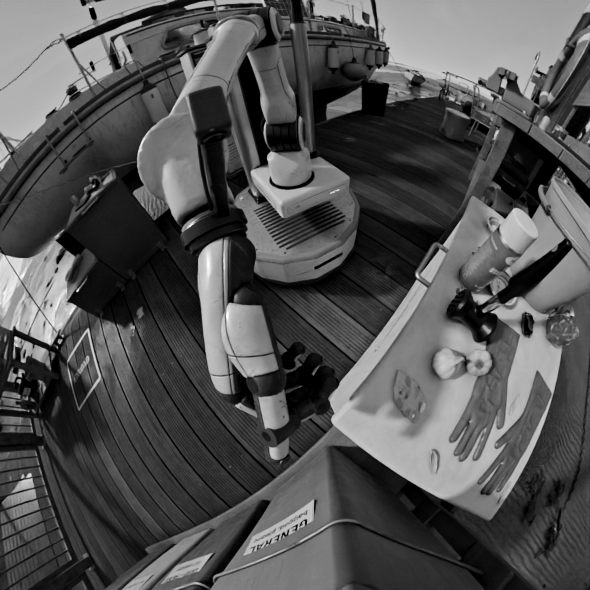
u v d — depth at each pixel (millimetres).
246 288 151
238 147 676
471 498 137
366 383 284
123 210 848
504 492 110
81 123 568
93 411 694
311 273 830
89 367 834
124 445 618
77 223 636
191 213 148
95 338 931
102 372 820
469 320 264
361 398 272
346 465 454
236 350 136
